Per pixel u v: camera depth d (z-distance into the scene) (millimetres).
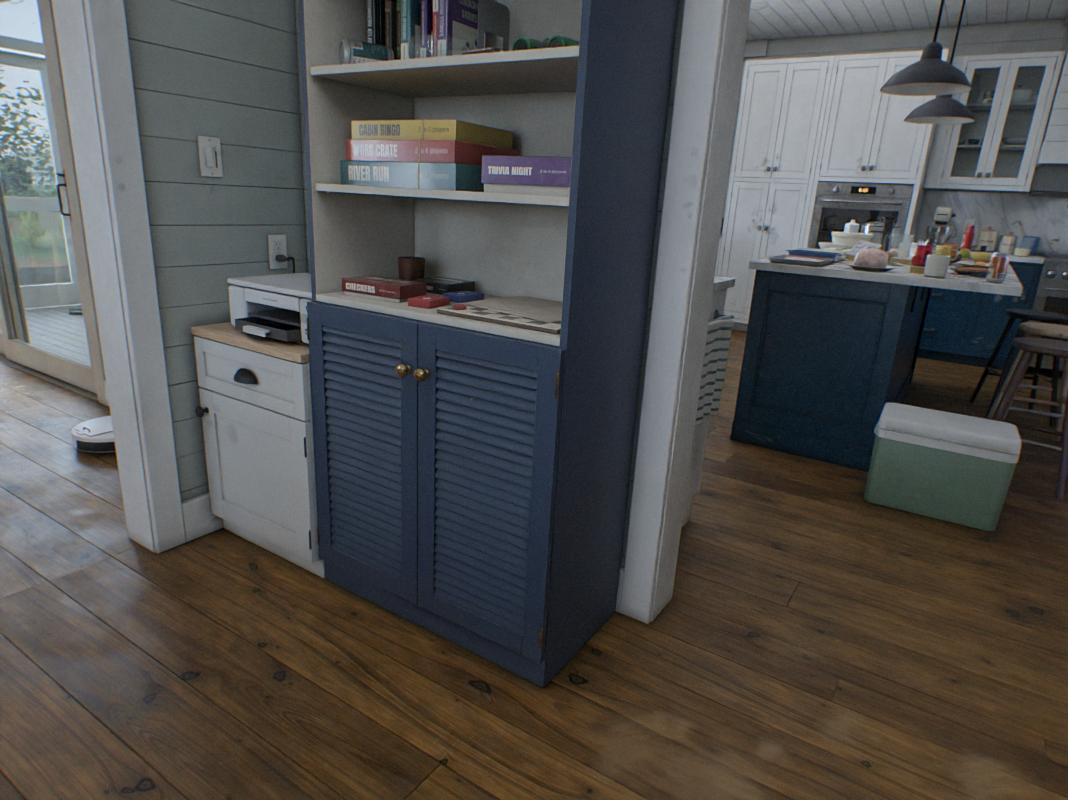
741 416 3449
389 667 1687
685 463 1886
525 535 1546
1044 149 5070
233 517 2189
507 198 1401
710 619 1959
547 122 1716
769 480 2995
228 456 2138
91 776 1335
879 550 2421
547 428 1438
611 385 1613
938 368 5464
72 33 1733
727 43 1504
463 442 1589
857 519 2659
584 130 1272
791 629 1934
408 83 1675
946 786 1427
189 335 2094
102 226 1867
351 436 1809
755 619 1971
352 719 1516
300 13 1589
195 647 1720
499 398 1500
